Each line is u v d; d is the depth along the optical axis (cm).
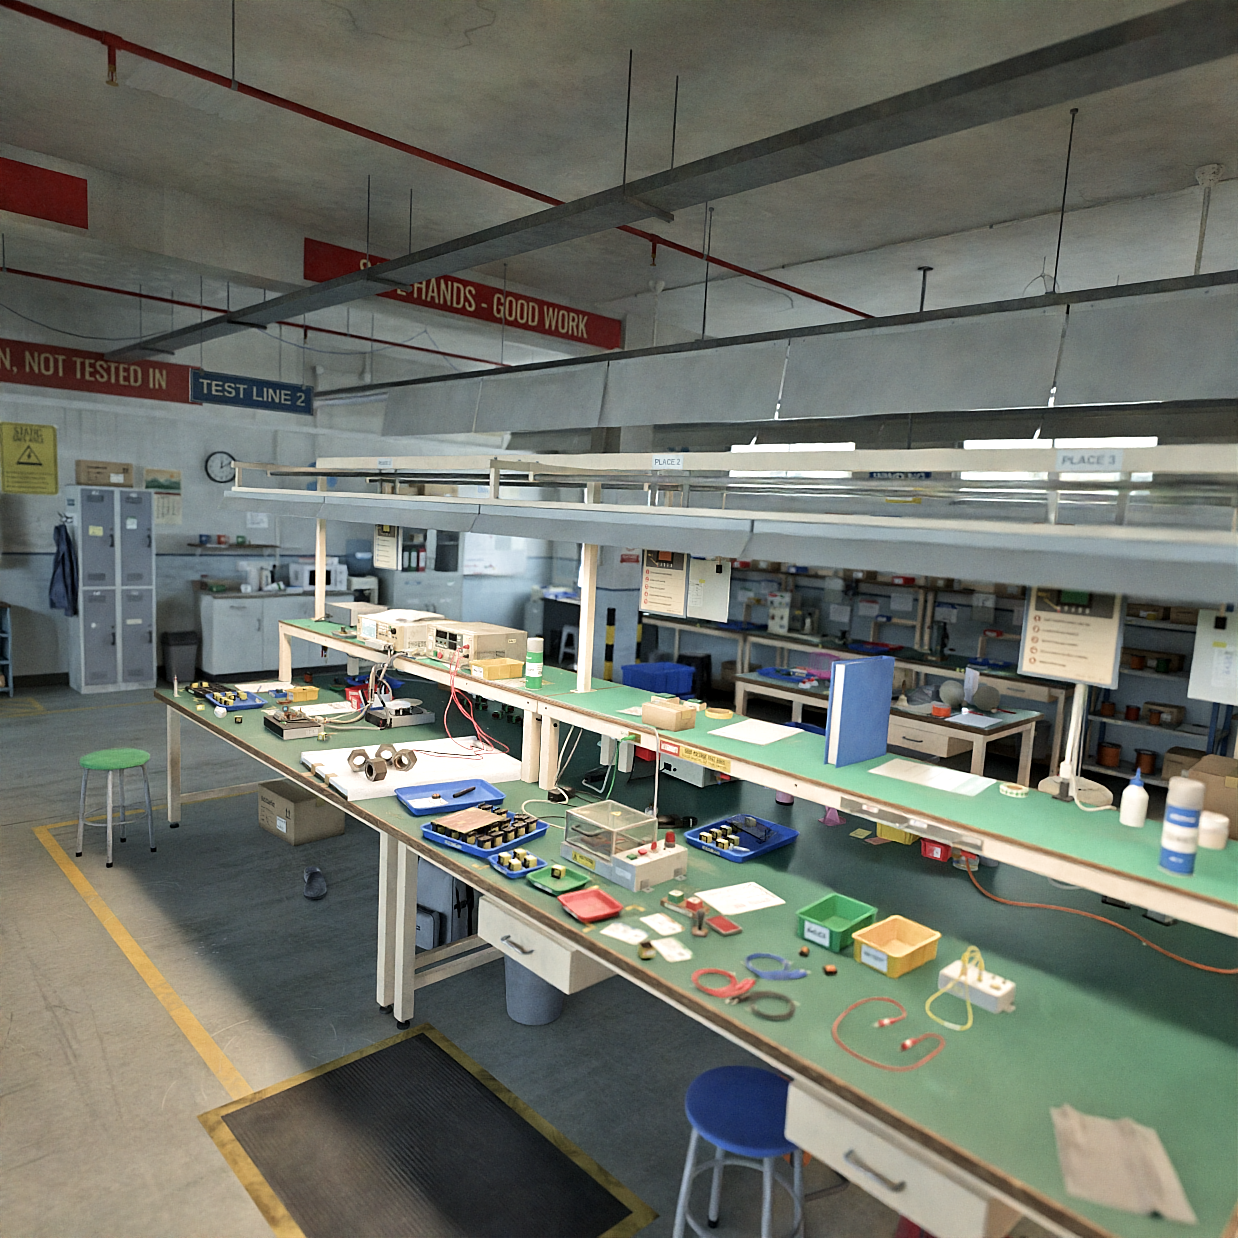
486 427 587.7
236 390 571.0
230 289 701.6
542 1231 224.9
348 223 516.5
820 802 250.3
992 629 758.9
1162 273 525.4
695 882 262.1
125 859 436.0
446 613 1021.6
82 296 758.8
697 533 238.1
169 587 854.5
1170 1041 192.2
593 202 325.6
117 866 427.5
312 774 343.6
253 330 872.9
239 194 476.7
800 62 308.0
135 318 805.2
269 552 916.8
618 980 348.7
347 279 461.9
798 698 581.1
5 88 363.4
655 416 476.9
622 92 337.2
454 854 272.9
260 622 866.1
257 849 457.3
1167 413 573.6
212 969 340.2
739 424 828.1
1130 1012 203.1
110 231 456.2
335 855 455.1
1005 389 343.2
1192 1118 166.8
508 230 362.6
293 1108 264.8
